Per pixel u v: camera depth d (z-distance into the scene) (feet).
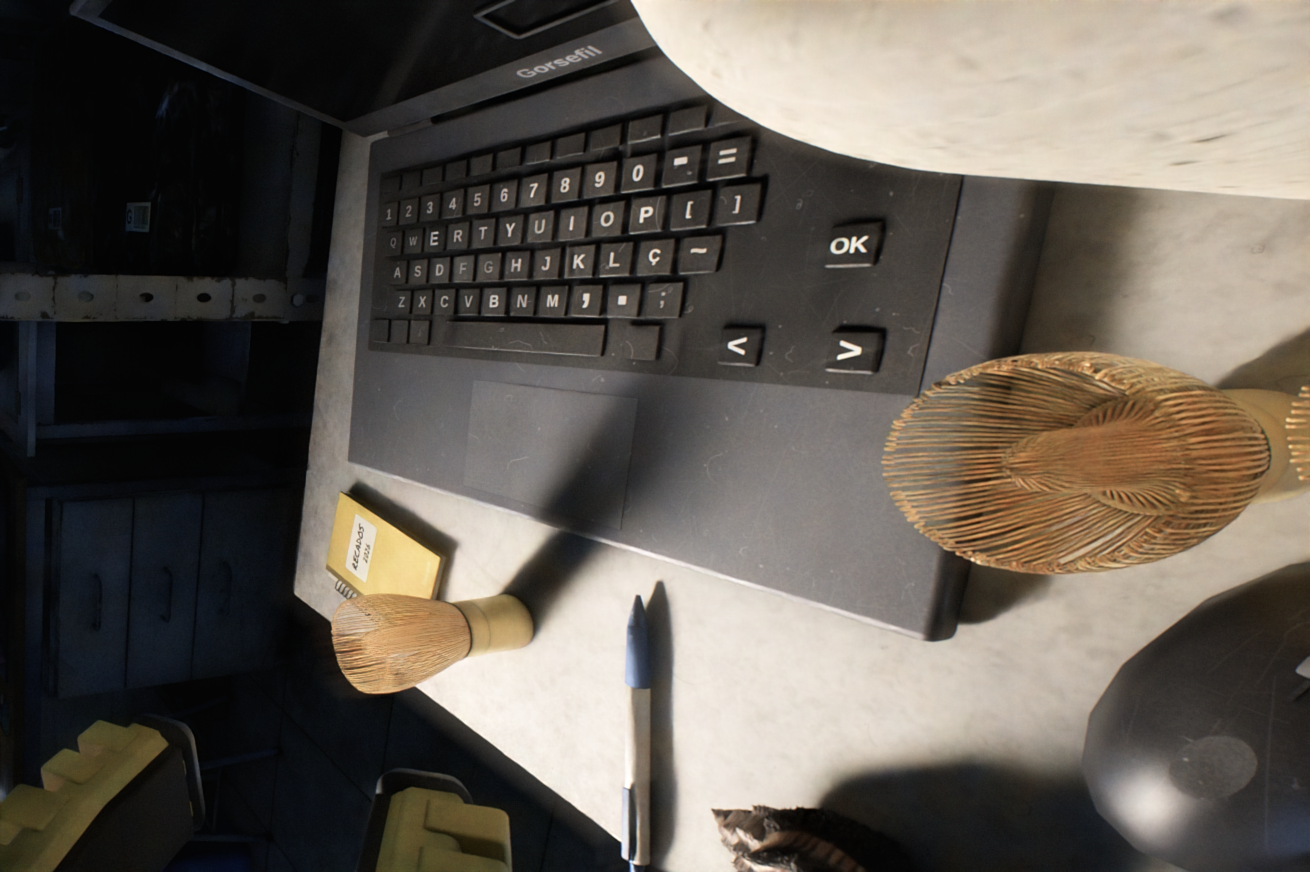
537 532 1.448
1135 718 0.713
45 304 1.944
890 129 0.363
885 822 0.975
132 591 6.118
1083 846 0.818
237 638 6.515
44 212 3.501
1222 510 0.626
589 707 1.362
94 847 0.415
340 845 6.243
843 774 1.015
